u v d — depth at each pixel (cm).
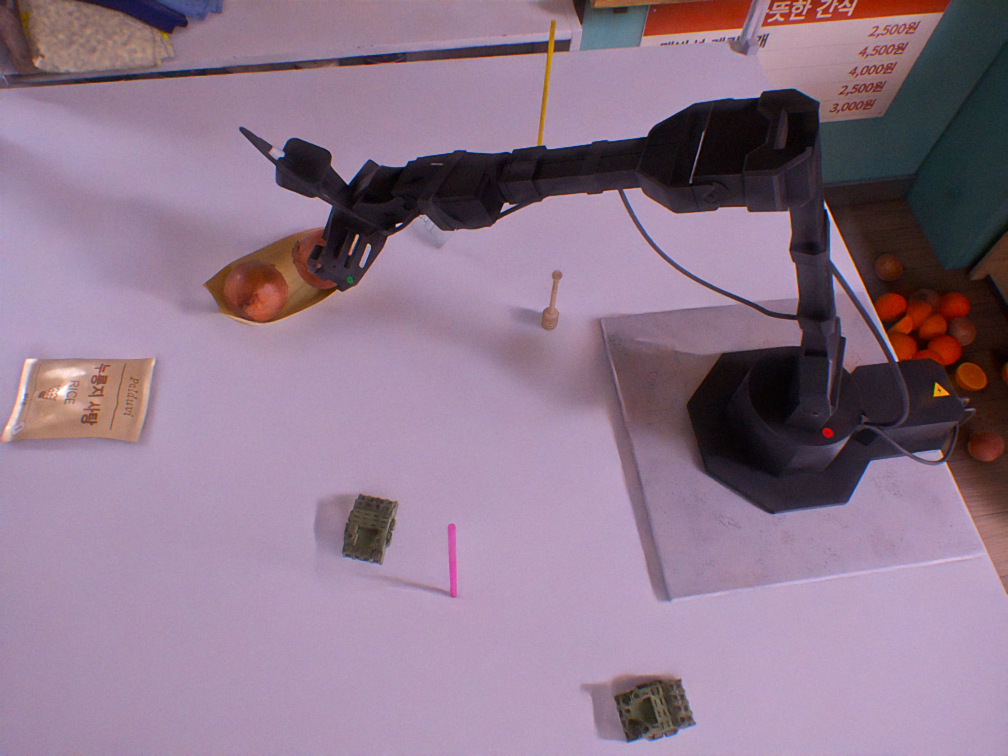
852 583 85.7
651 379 96.1
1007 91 191.5
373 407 94.0
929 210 224.1
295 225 107.4
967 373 199.9
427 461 90.8
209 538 85.3
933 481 90.8
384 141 115.9
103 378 92.1
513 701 78.3
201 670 78.6
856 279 106.6
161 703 77.0
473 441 92.3
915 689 80.4
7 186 108.8
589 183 67.6
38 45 118.7
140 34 123.7
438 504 88.3
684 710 76.8
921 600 85.0
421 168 76.7
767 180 57.8
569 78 124.4
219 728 76.1
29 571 82.8
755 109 62.4
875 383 90.7
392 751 75.7
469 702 78.1
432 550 85.6
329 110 118.7
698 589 83.4
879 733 78.2
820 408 78.8
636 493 89.9
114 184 109.7
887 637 82.9
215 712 76.7
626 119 120.3
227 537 85.4
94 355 96.0
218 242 105.4
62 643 79.3
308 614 81.7
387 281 103.3
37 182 109.4
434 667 79.6
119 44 122.0
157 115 116.7
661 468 90.2
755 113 62.1
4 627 79.9
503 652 80.6
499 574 84.6
